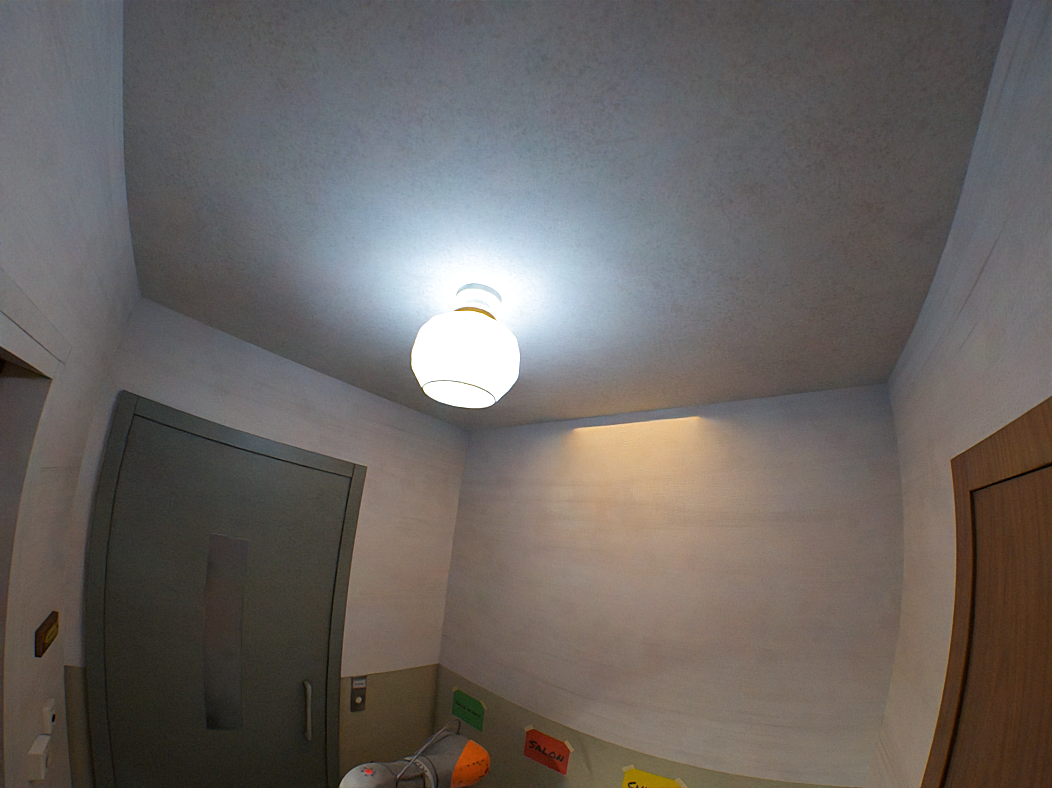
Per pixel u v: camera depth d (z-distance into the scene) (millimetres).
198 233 512
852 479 780
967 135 157
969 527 301
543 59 272
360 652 1223
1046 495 143
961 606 282
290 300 779
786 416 959
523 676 1227
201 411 897
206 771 569
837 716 567
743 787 622
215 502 891
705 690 838
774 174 348
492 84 305
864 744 475
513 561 1442
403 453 1543
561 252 579
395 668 1330
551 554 1342
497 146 391
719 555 969
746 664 799
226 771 624
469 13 220
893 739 377
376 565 1362
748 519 948
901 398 658
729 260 524
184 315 849
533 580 1353
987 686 166
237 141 336
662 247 530
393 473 1490
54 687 284
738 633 850
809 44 175
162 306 782
